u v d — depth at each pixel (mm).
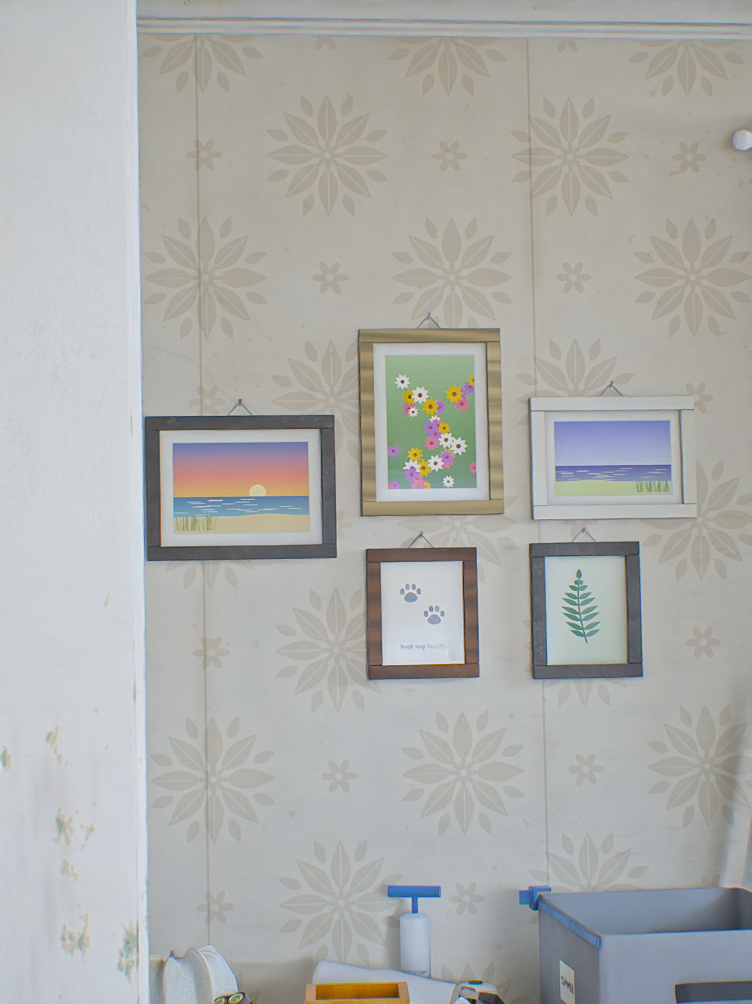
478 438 3315
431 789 3280
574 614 3314
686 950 2777
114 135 1441
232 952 3229
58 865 1406
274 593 3272
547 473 3324
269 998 3231
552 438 3328
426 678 3273
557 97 3373
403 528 3301
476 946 3272
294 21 3319
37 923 1402
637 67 3391
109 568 1422
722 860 3324
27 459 1420
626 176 3377
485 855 3282
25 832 1405
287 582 3275
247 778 3249
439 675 3274
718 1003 2778
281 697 3263
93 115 1440
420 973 3167
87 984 1403
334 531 3270
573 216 3363
